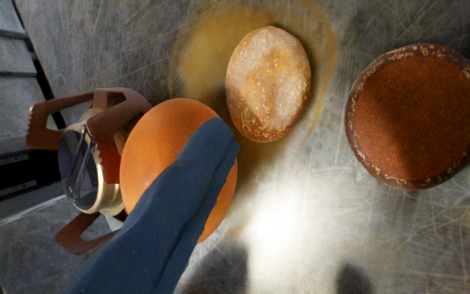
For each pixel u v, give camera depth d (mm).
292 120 149
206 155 68
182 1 185
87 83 246
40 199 623
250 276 195
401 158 122
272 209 178
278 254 181
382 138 125
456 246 133
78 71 250
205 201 58
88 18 232
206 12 178
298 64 141
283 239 177
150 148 122
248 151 178
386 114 122
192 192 55
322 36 147
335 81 147
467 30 118
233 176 146
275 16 157
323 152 156
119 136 183
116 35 220
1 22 1404
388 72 119
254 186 181
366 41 138
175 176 54
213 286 213
